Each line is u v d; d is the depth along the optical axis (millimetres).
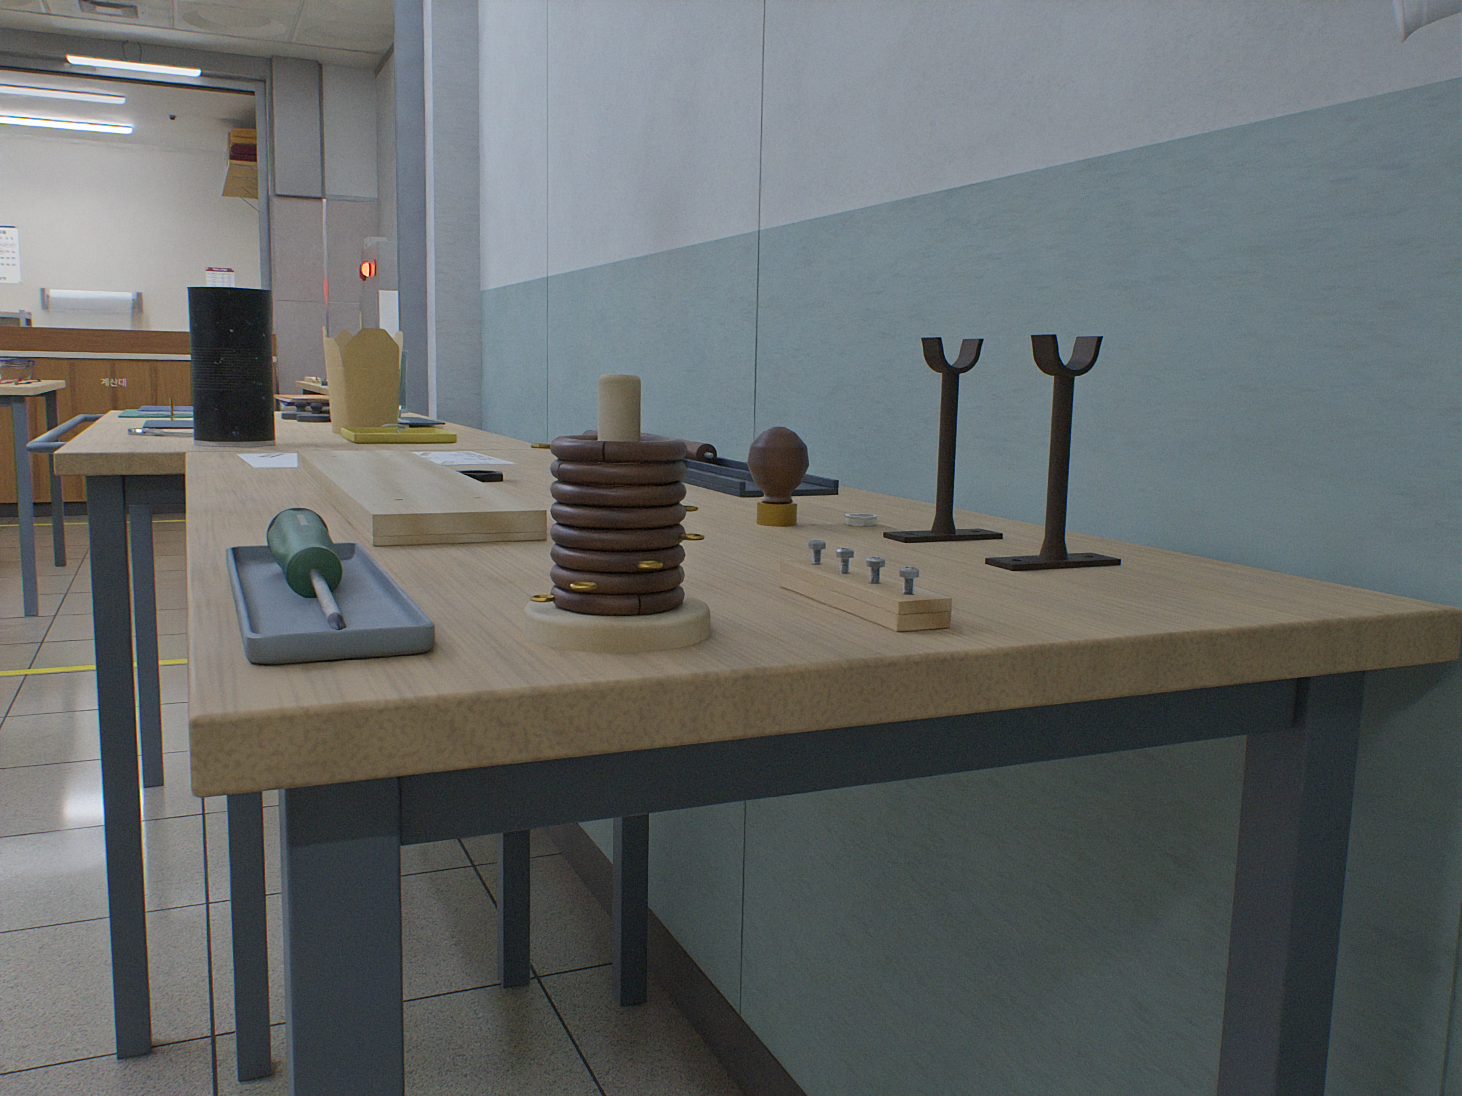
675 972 1749
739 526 897
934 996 1133
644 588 506
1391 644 615
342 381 1884
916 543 828
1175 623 578
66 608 4376
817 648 510
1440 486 655
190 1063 1579
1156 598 642
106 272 9594
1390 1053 696
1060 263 931
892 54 1137
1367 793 703
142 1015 1588
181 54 7144
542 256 2263
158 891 2083
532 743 441
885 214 1159
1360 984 713
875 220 1176
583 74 1996
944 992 1117
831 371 1268
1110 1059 914
